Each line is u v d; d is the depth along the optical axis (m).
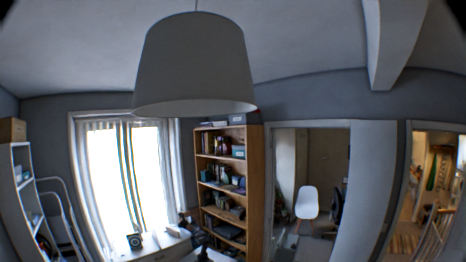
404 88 0.650
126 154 1.683
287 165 3.209
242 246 1.612
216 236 1.847
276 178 3.417
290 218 3.207
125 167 1.676
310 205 2.883
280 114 1.458
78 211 1.064
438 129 0.454
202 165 2.033
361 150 0.693
